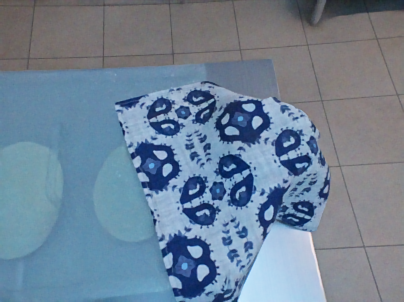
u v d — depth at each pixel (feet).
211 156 1.330
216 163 1.311
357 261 4.348
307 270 1.558
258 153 1.268
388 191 4.733
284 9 6.103
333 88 5.425
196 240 1.258
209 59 5.638
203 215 1.295
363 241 4.450
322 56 5.685
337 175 4.817
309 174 1.340
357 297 4.182
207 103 1.482
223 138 1.312
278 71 5.554
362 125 5.154
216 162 1.312
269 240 1.608
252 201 1.241
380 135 5.088
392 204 4.659
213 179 1.311
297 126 1.315
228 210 1.273
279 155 1.265
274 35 5.862
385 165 4.891
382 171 4.853
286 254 1.584
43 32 5.791
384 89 5.423
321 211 1.592
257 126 1.316
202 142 1.379
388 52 5.720
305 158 1.255
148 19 5.967
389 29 5.918
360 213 4.599
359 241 4.449
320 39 5.831
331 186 4.748
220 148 1.310
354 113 5.239
